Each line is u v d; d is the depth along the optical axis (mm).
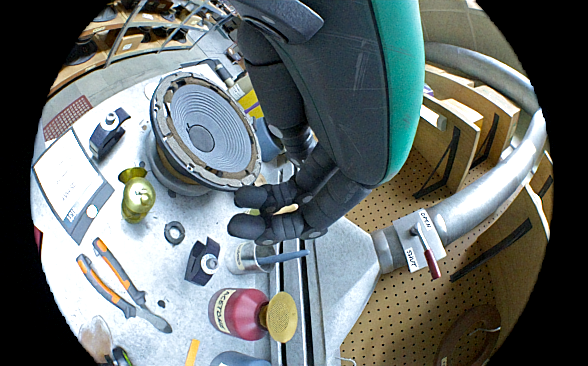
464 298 136
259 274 388
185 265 233
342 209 86
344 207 86
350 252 293
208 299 237
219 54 2562
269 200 117
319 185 112
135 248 155
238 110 381
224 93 343
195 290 224
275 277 349
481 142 241
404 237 240
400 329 198
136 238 163
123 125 171
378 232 293
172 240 219
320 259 319
